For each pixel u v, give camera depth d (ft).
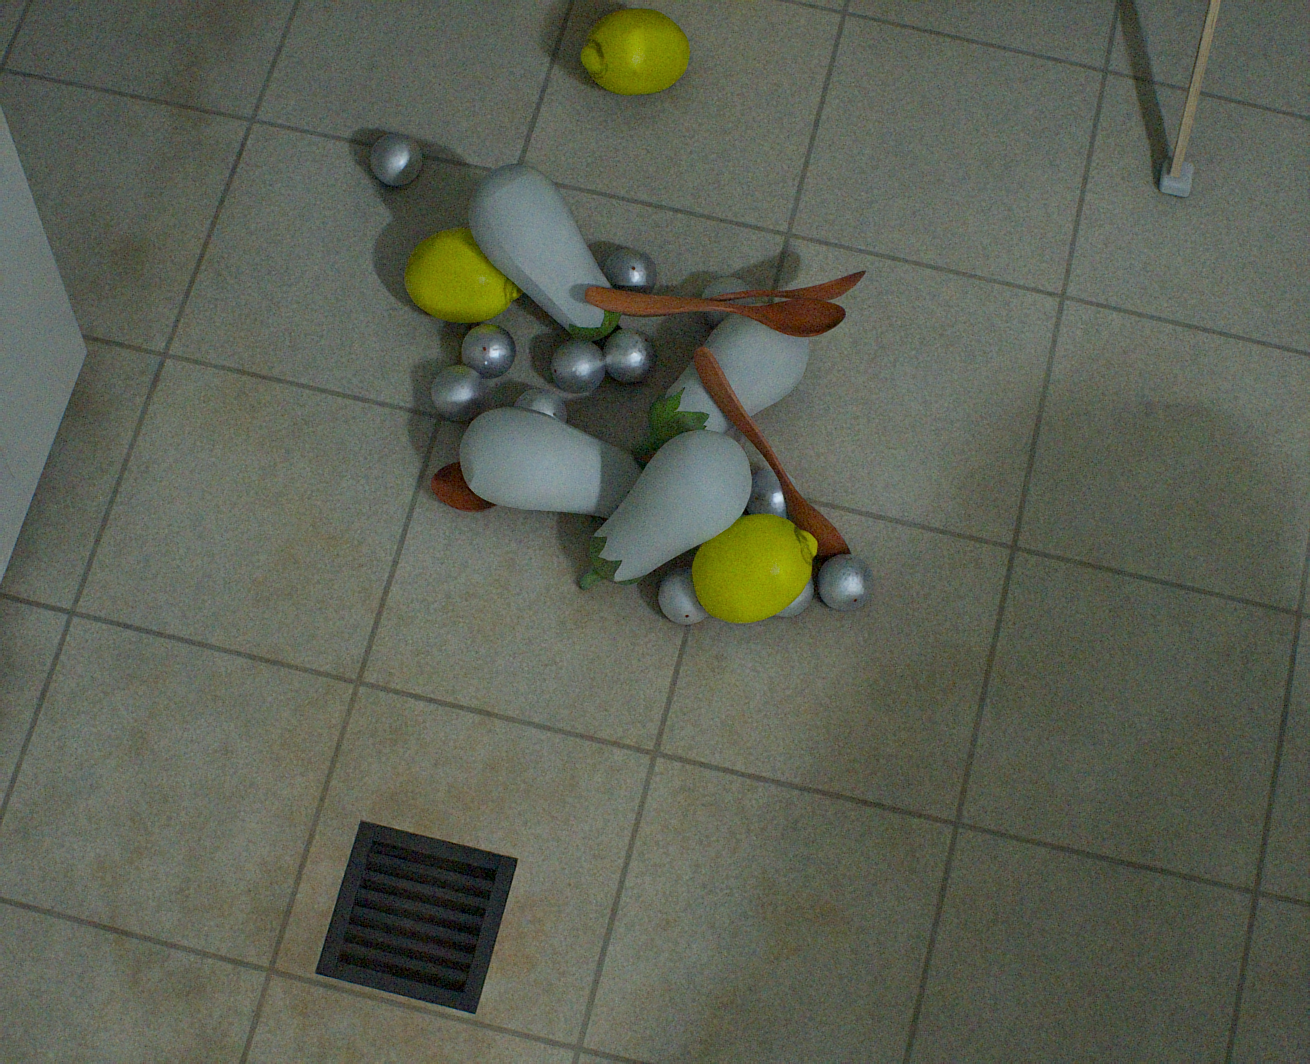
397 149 6.952
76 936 6.182
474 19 7.300
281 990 6.136
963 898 6.252
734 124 7.162
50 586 6.561
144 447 6.728
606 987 6.151
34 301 6.219
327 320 6.890
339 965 6.164
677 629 6.535
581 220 7.027
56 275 6.335
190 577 6.577
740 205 7.053
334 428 6.757
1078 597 6.584
